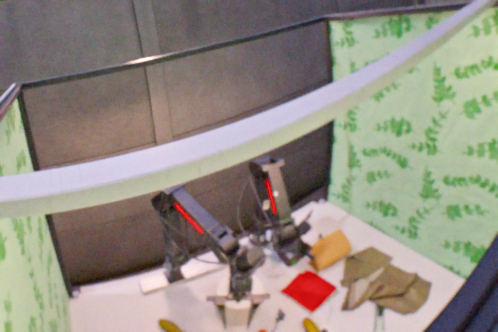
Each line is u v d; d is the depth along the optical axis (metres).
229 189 1.782
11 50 1.693
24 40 1.701
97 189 0.161
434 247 0.308
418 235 0.376
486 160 0.230
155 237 1.722
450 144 0.344
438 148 0.382
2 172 0.473
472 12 0.200
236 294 0.463
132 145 1.732
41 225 0.698
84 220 1.686
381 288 0.332
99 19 1.744
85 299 0.772
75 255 1.670
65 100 1.708
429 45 0.185
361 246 0.532
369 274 0.410
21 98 0.807
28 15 1.709
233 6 1.829
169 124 1.739
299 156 1.849
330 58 0.862
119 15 1.755
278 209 0.661
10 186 0.176
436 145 0.391
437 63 0.410
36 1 1.716
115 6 1.755
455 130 0.335
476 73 0.286
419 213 0.397
